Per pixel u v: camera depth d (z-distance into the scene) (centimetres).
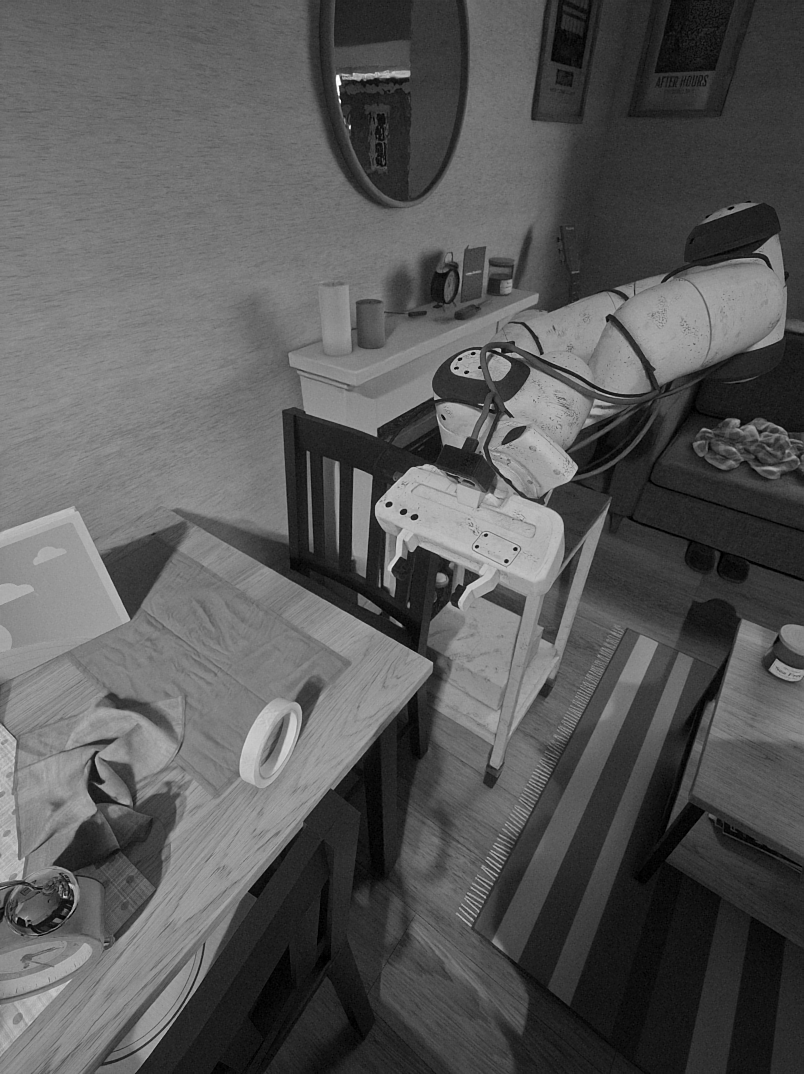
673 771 140.8
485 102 150.4
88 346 89.0
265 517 140.7
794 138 192.1
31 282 79.1
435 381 59.3
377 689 73.3
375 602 115.3
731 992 104.3
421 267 155.0
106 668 75.5
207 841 57.3
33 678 74.0
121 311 91.2
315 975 70.7
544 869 121.5
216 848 56.7
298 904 41.3
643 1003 102.8
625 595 196.1
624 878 120.2
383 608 113.9
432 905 116.0
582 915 114.4
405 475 56.4
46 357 84.5
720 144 204.7
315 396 128.7
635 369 59.1
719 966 107.6
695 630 182.5
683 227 224.7
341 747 66.3
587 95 197.9
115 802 59.6
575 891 118.0
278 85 98.8
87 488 98.1
